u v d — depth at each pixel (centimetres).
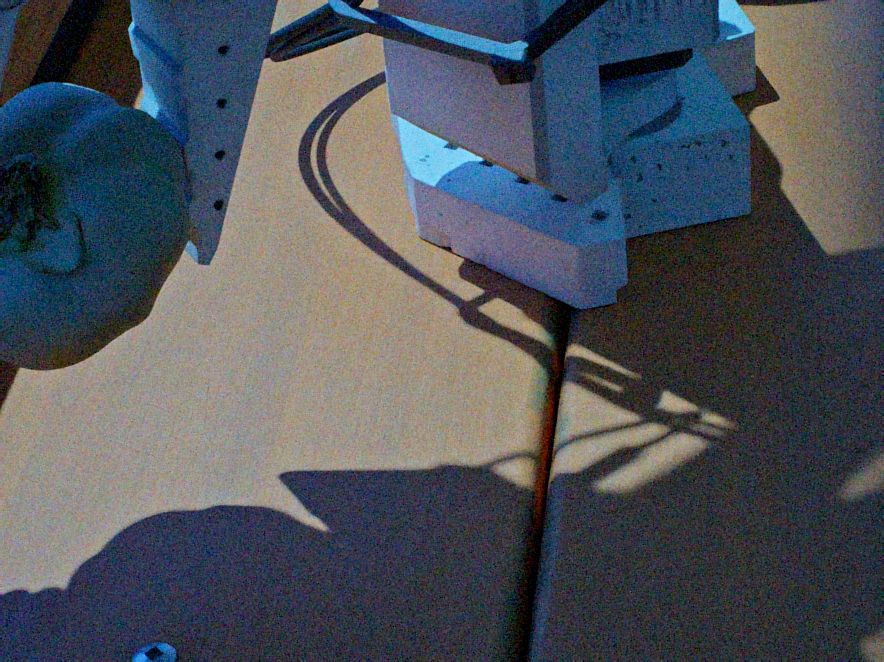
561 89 45.2
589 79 45.7
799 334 47.1
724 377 46.1
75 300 38.8
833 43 56.4
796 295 48.2
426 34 45.2
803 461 43.9
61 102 39.9
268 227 52.0
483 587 41.8
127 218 38.7
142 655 40.9
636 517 43.0
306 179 53.5
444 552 42.6
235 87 40.7
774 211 50.8
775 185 51.6
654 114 49.4
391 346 47.9
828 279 48.5
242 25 40.1
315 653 40.8
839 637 40.0
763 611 40.7
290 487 44.5
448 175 50.1
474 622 41.1
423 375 47.0
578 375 46.6
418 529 43.2
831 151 52.5
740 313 47.8
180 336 48.9
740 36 53.9
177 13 39.3
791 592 41.0
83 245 38.8
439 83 47.0
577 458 44.5
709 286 48.7
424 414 46.0
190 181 41.4
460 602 41.5
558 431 45.4
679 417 45.2
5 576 43.2
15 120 39.9
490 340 47.8
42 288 38.7
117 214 38.7
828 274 48.7
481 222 49.3
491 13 44.7
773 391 45.6
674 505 43.1
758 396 45.6
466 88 46.4
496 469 44.4
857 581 41.1
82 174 39.1
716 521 42.7
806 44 56.5
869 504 42.7
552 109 45.3
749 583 41.3
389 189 52.8
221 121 40.9
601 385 46.3
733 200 50.4
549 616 41.0
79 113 39.8
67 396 47.5
